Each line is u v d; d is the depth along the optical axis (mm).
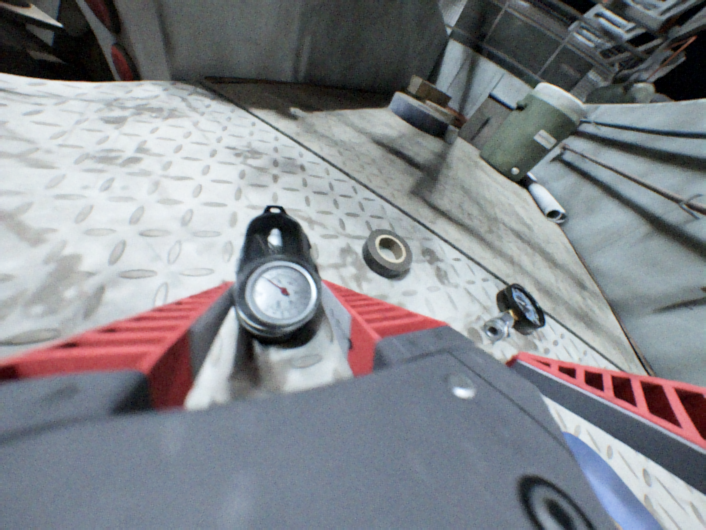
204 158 221
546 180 1095
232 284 120
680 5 952
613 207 609
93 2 275
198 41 319
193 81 345
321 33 545
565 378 63
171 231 152
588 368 64
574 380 62
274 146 297
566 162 1003
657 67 873
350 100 710
